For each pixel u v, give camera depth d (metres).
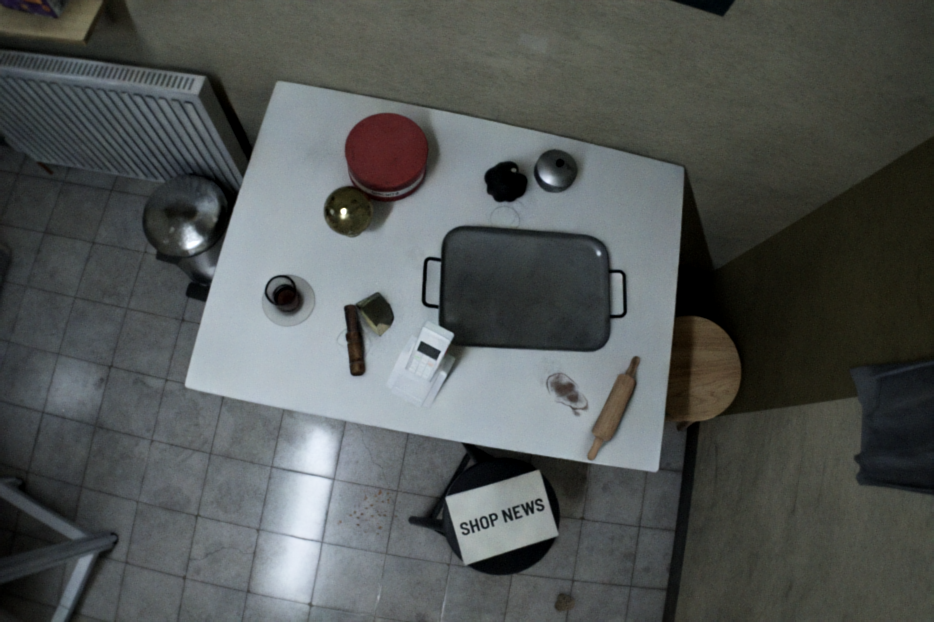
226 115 1.534
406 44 1.155
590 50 1.085
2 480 1.567
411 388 1.156
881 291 1.188
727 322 1.886
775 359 1.566
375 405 1.179
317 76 1.306
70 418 1.748
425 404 1.183
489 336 1.240
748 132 1.236
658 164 1.397
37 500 1.671
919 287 1.074
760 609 1.358
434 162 1.319
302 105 1.311
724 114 1.193
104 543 1.586
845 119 1.111
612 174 1.372
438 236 1.279
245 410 1.838
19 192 1.891
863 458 1.076
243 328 1.178
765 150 1.287
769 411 1.542
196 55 1.272
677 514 1.941
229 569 1.716
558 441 1.210
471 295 1.255
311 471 1.823
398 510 1.831
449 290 1.251
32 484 1.679
